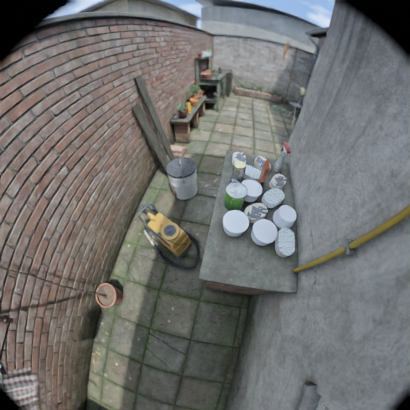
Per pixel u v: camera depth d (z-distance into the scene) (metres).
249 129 2.711
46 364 0.449
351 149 0.359
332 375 0.219
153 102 1.445
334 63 0.313
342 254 0.382
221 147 2.372
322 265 0.478
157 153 1.660
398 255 0.176
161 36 0.924
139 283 1.410
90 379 0.842
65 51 0.282
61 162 0.663
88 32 0.299
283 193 0.805
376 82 0.160
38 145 0.461
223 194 0.841
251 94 3.688
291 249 0.658
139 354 1.076
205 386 0.951
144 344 1.131
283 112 3.367
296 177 0.837
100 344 1.072
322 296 0.426
